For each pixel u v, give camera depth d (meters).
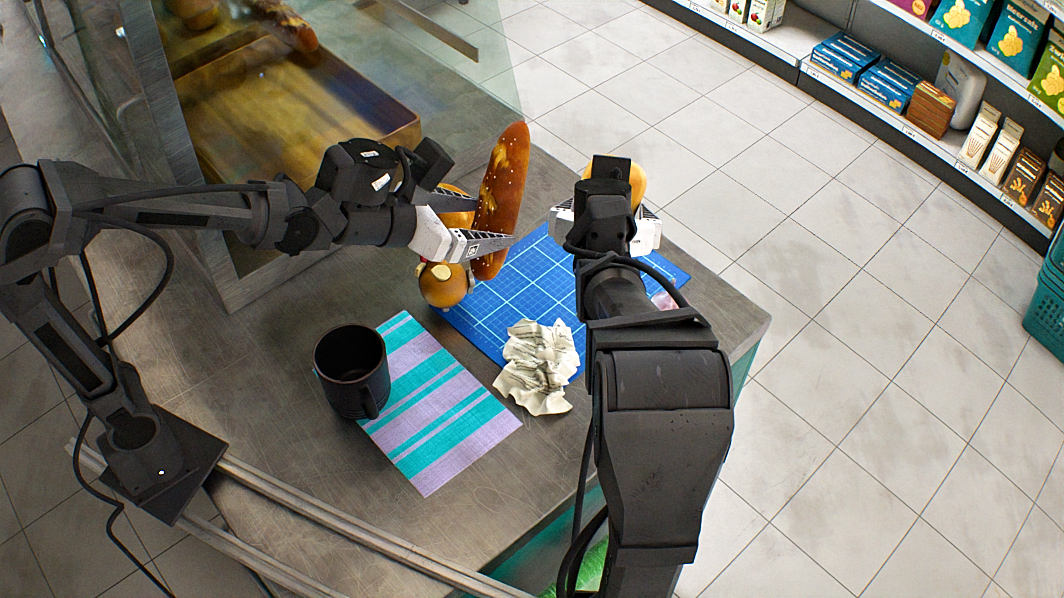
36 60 1.571
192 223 0.697
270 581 0.837
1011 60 2.222
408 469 0.933
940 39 2.358
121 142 1.267
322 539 0.873
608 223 0.771
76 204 0.582
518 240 1.178
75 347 0.689
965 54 2.304
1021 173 2.367
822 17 3.097
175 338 1.058
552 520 0.926
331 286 1.120
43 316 0.643
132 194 0.619
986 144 2.454
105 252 1.166
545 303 1.097
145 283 1.124
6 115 1.433
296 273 1.132
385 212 0.844
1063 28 2.058
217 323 1.076
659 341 0.509
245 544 0.844
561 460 0.944
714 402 0.473
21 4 1.759
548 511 0.901
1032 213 2.347
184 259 1.155
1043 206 2.312
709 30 3.183
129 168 1.209
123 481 0.838
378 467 0.936
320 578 0.842
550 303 1.097
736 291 1.115
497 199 0.947
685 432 0.469
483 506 0.904
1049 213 2.298
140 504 0.859
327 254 1.155
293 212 0.760
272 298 1.106
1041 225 2.324
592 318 0.723
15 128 1.399
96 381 0.731
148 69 0.780
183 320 1.079
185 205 0.685
